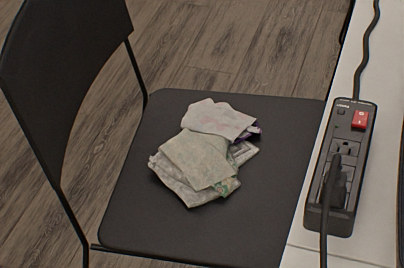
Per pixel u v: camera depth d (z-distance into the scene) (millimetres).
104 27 1180
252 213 1098
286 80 2053
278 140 1221
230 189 1131
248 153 1194
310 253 688
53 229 1667
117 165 1820
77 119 1965
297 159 1183
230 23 2293
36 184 1782
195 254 1043
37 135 924
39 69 971
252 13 2331
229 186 1121
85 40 1126
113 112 1981
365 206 730
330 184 620
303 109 1279
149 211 1111
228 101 1307
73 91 1088
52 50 1020
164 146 1142
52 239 1644
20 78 899
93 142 1890
